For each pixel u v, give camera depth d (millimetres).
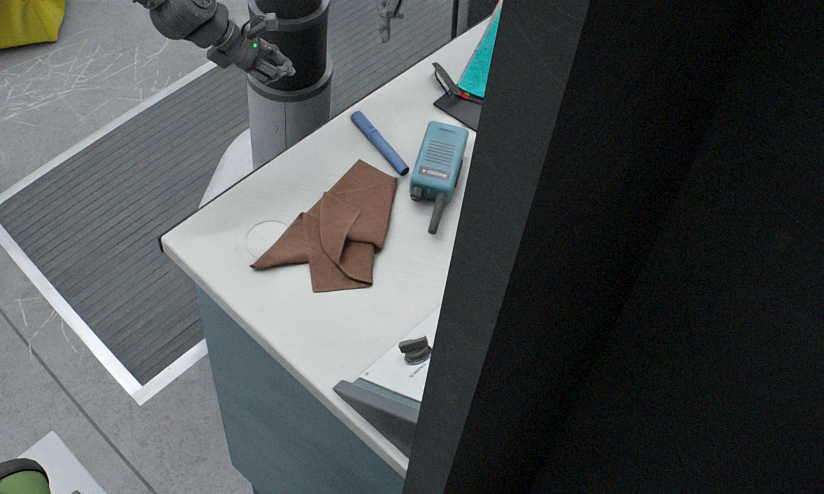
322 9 1454
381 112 1327
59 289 1969
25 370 1844
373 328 1112
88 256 2029
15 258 2006
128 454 1764
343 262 1156
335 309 1122
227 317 1178
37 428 1770
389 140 1296
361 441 1088
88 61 2406
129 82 2370
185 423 1819
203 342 1930
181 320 1957
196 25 1044
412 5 2651
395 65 2489
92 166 2185
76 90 2337
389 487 1116
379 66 2481
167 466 1759
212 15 1045
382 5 1260
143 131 2266
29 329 1904
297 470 1372
